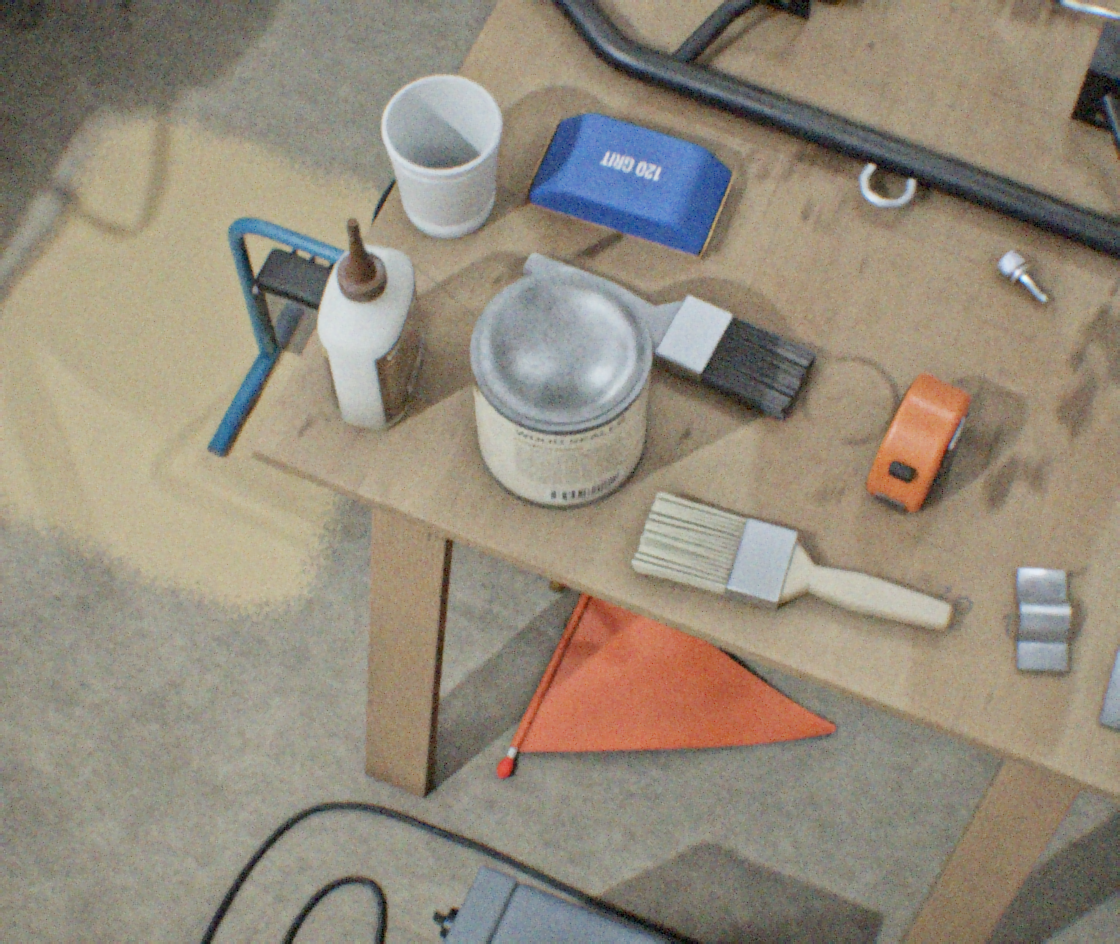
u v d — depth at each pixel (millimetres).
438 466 1424
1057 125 1529
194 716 2135
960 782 2101
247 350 2297
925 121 1530
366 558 2202
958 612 1380
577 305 1336
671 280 1479
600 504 1412
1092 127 1529
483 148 1477
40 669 2155
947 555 1396
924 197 1505
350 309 1331
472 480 1420
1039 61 1552
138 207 2370
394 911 2054
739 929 2044
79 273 2337
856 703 2135
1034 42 1559
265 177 2384
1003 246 1489
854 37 1560
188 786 2105
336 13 2475
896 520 1406
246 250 2074
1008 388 1444
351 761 2115
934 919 1883
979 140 1524
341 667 2155
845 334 1461
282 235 2003
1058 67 1550
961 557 1395
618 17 1568
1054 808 1676
